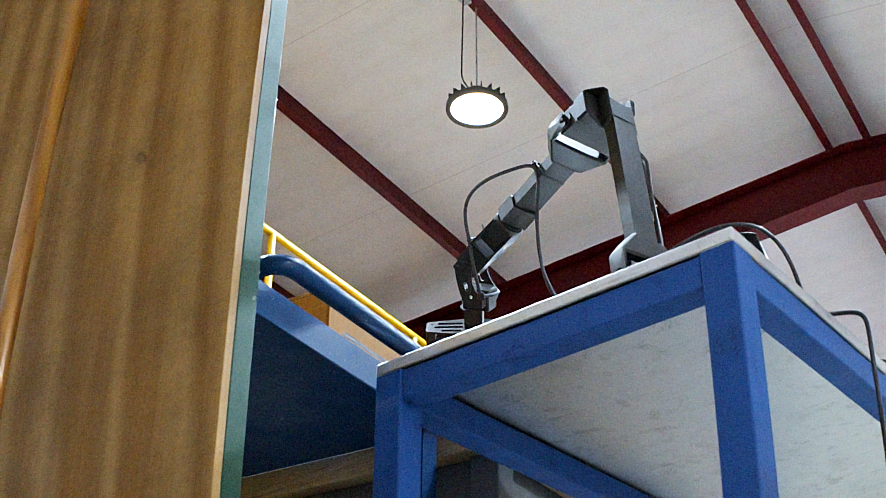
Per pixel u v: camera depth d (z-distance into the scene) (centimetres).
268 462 182.1
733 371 116.7
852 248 1058.4
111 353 133.8
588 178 950.8
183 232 136.0
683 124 905.5
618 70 853.2
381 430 145.4
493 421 158.6
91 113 158.3
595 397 154.2
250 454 179.6
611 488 175.1
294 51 815.2
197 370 124.8
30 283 148.9
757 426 113.2
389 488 140.6
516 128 896.7
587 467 172.1
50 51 172.8
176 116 146.9
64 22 174.4
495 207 972.6
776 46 842.0
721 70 859.4
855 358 141.7
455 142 904.7
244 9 149.2
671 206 988.2
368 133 889.2
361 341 205.0
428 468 166.8
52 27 175.9
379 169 923.6
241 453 121.6
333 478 180.7
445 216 977.4
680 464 173.1
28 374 140.9
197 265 132.1
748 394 114.5
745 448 112.3
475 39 819.0
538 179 184.6
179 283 132.5
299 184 930.9
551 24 812.2
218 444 119.1
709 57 847.7
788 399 155.0
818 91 883.8
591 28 817.6
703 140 922.4
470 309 197.9
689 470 175.0
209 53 149.1
